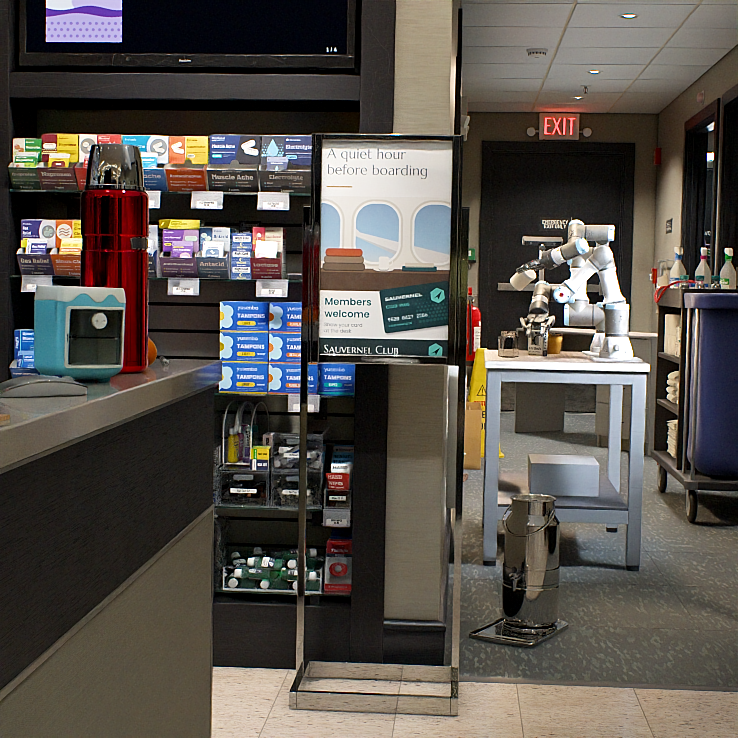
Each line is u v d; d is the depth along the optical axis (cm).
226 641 361.7
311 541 381.8
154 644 193.4
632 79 906.9
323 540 381.6
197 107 378.2
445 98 350.1
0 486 126.6
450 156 329.9
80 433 148.8
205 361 231.6
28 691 136.4
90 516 158.1
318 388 362.8
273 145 354.0
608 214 1095.2
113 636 170.0
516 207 1099.9
